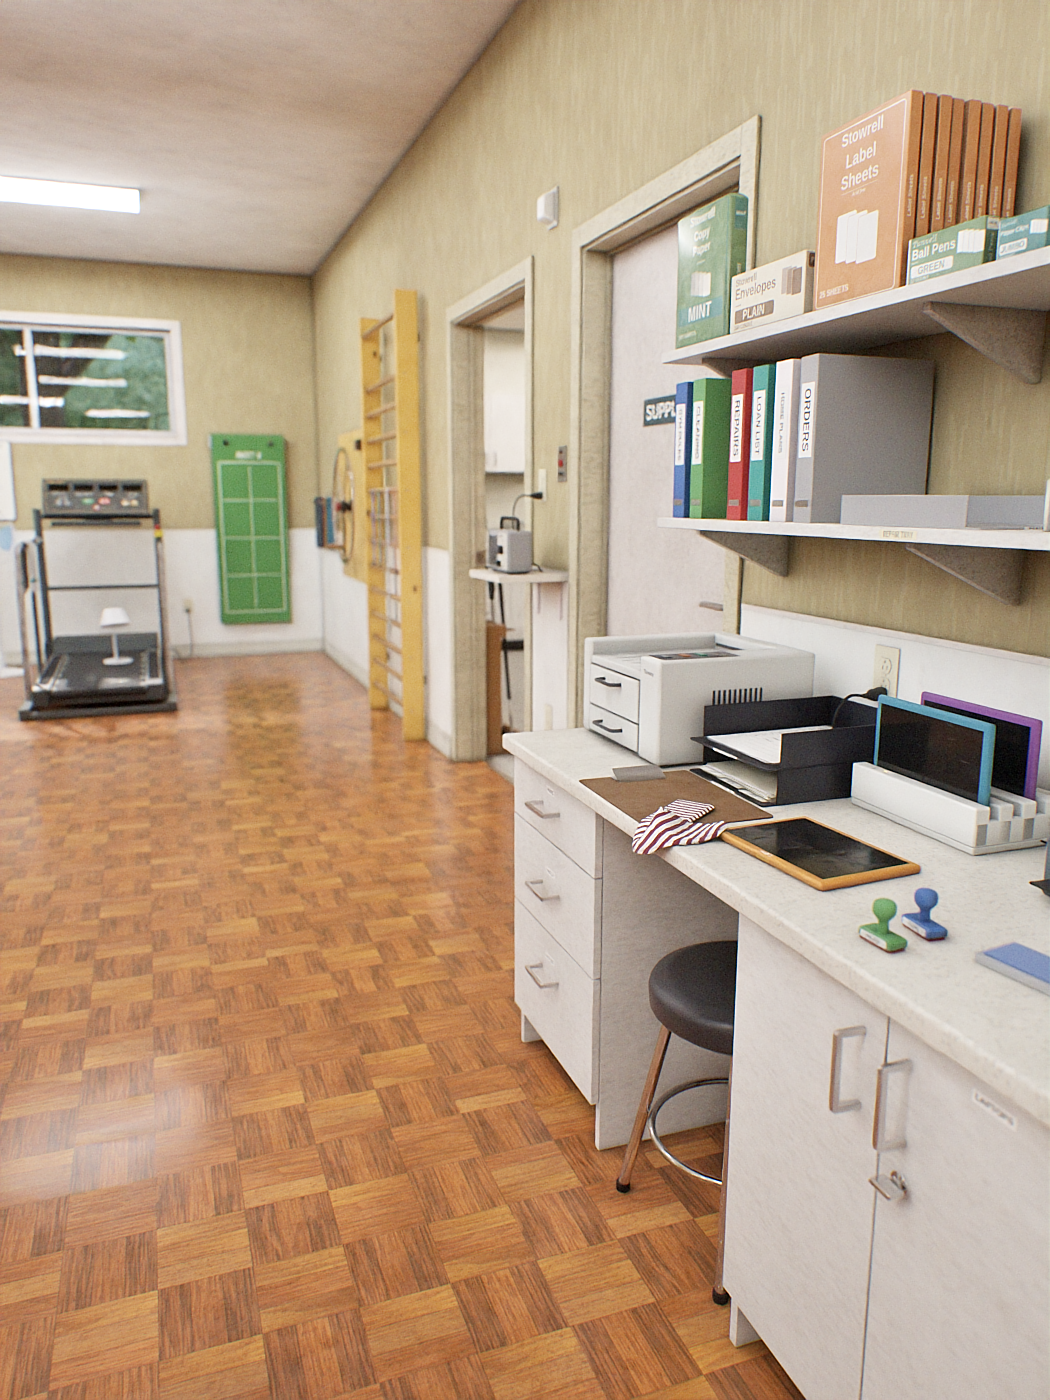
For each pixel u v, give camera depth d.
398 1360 1.558
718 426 2.166
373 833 4.002
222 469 8.148
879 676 2.058
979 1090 1.037
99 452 7.901
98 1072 2.336
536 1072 2.340
